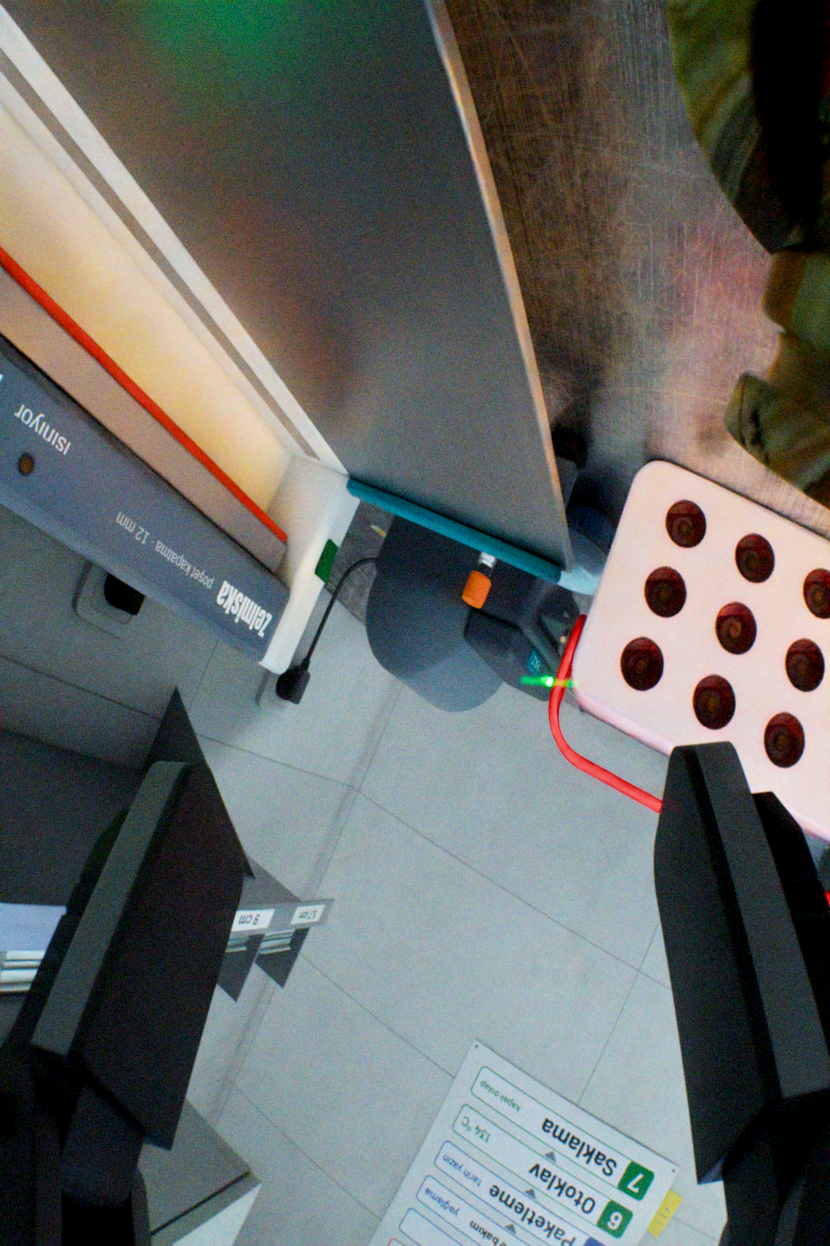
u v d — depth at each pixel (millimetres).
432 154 144
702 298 204
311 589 429
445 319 209
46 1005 50
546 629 517
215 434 379
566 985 935
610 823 984
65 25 147
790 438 67
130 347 305
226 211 213
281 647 419
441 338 221
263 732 879
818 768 248
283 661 426
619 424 307
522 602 490
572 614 554
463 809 1087
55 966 58
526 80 167
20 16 148
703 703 281
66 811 448
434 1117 944
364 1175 951
